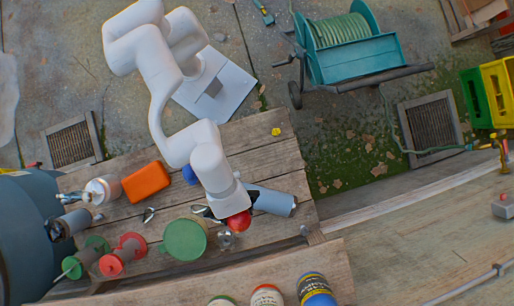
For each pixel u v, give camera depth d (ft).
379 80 3.857
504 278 2.201
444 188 4.951
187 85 4.558
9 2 6.671
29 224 3.575
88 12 6.721
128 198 4.162
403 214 4.705
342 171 6.928
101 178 3.760
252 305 2.342
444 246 3.256
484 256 2.669
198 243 3.799
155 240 4.192
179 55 3.553
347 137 6.889
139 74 6.808
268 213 4.177
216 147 2.465
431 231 3.736
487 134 6.899
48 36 6.740
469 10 6.257
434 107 6.715
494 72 5.458
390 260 3.417
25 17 6.704
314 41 4.835
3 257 2.981
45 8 6.700
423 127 6.766
